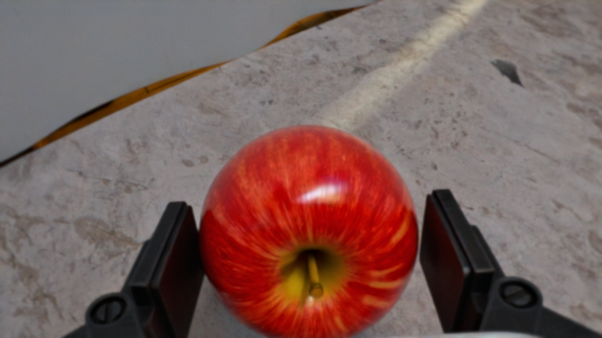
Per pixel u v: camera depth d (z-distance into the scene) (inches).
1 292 8.73
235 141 11.22
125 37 11.78
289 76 12.87
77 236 9.61
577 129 10.48
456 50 13.11
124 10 11.21
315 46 13.82
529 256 8.30
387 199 4.62
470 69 12.42
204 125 11.75
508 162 9.97
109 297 3.85
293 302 4.81
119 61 12.20
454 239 4.22
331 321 4.83
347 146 4.88
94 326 3.51
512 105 11.26
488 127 10.78
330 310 4.83
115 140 11.69
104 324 3.64
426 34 13.82
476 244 4.05
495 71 12.28
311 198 4.34
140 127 11.95
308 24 28.30
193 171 10.65
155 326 3.95
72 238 9.58
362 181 4.54
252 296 4.64
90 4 10.61
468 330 3.92
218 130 11.56
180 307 4.52
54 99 11.74
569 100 11.22
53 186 10.74
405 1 15.38
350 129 11.15
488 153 10.21
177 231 4.64
